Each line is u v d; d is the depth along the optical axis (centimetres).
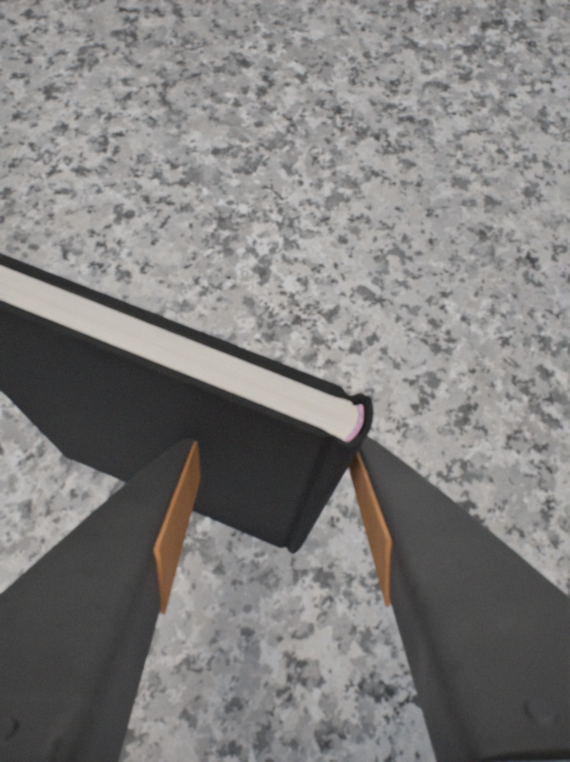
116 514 15.1
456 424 38.0
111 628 10.8
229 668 31.7
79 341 16.5
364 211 44.3
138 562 12.9
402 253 43.0
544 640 10.1
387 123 48.0
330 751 30.4
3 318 17.3
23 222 42.2
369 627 32.9
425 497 15.5
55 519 34.2
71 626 10.8
